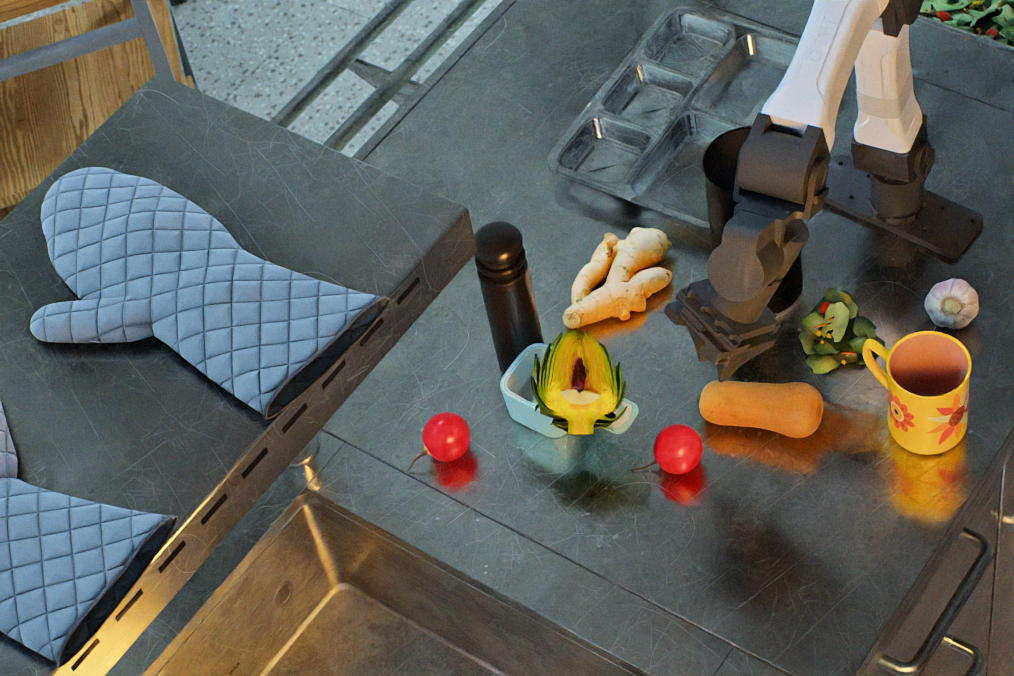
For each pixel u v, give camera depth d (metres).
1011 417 2.064
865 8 1.870
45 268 1.679
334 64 2.794
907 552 1.977
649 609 1.980
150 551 1.463
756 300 1.889
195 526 1.492
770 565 1.992
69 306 1.613
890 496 2.024
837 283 2.219
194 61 4.012
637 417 2.139
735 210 1.834
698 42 2.512
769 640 1.936
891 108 2.076
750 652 1.931
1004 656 2.535
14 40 3.375
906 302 2.187
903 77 2.066
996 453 2.038
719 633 1.950
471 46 2.575
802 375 2.142
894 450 2.060
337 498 2.129
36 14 4.198
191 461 1.517
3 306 1.657
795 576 1.979
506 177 2.407
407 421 2.183
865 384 2.122
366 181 1.688
